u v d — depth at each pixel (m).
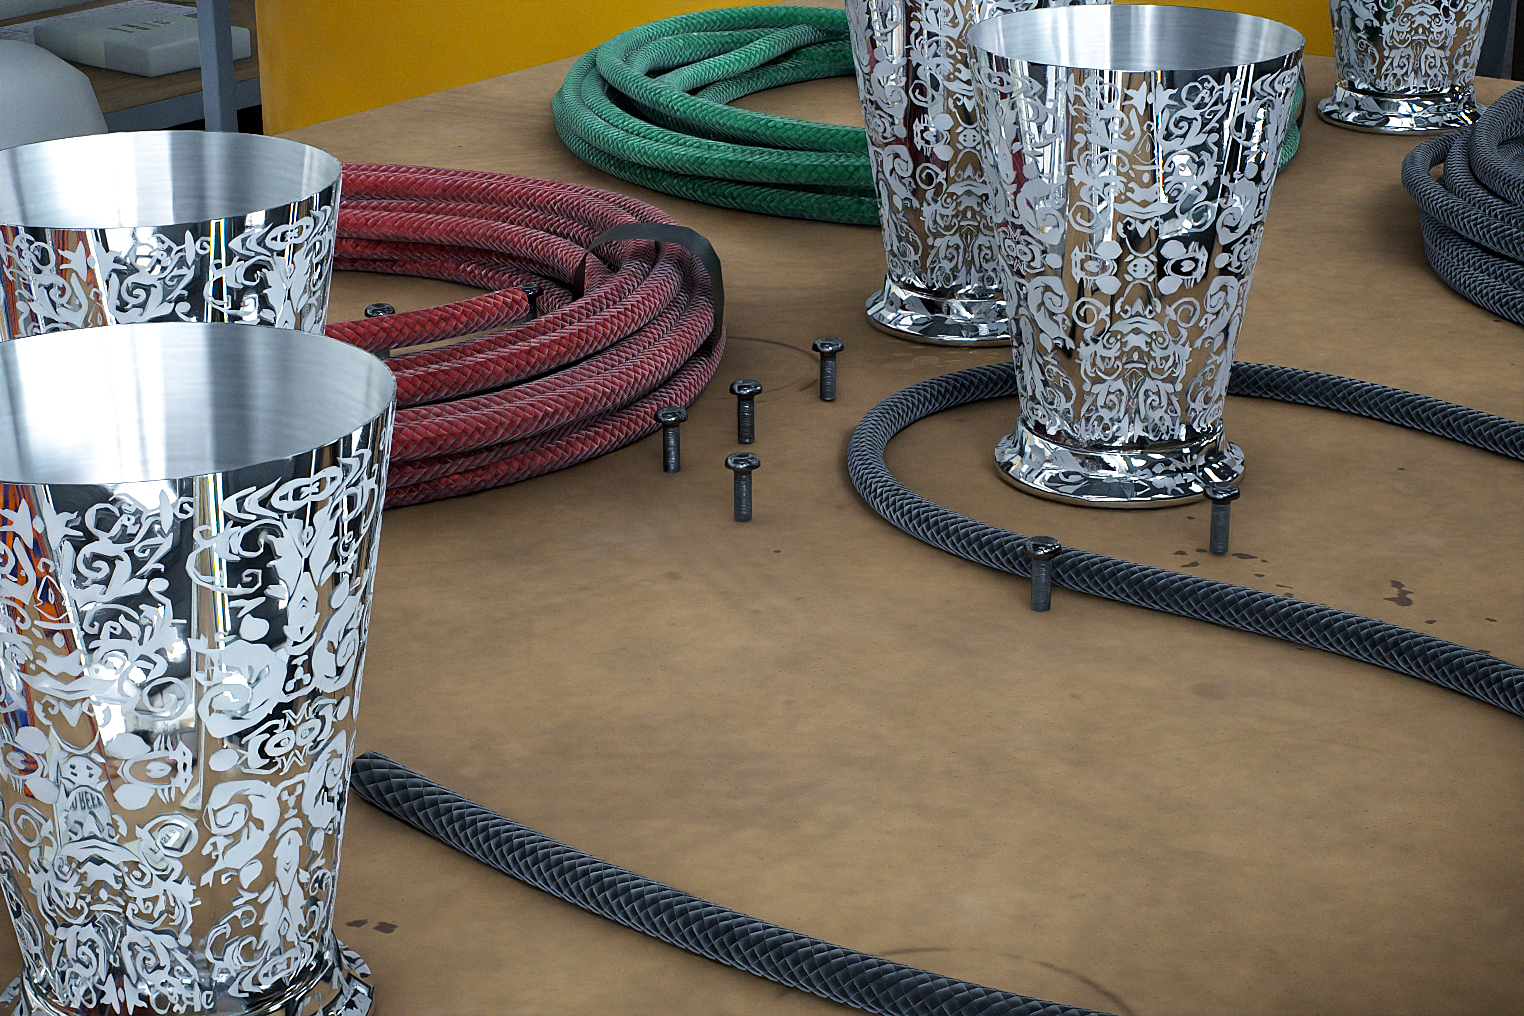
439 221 0.990
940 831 0.619
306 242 0.640
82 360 0.546
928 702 0.681
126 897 0.506
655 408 0.855
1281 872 0.601
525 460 0.817
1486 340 0.939
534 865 0.591
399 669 0.701
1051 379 0.798
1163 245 0.770
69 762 0.493
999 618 0.727
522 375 0.822
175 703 0.488
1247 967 0.565
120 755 0.491
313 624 0.498
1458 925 0.580
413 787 0.619
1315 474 0.823
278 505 0.481
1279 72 0.763
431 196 1.013
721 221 1.082
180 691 0.488
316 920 0.531
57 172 0.688
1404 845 0.612
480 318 0.832
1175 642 0.713
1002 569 0.755
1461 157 1.030
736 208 1.095
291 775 0.508
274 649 0.493
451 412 0.802
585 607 0.736
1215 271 0.779
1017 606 0.735
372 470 0.500
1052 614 0.730
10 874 0.518
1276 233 1.062
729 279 1.010
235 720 0.494
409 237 0.997
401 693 0.688
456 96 1.281
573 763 0.651
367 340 0.812
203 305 0.626
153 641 0.482
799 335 0.949
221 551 0.478
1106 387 0.790
